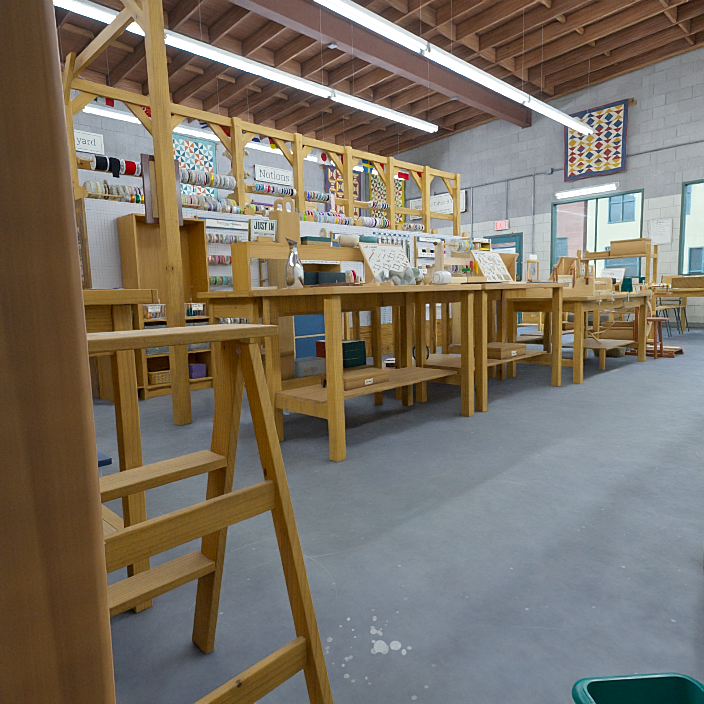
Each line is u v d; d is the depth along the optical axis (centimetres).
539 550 162.6
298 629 88.9
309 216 608.4
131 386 132.0
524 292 517.9
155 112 315.2
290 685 109.9
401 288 273.4
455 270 445.6
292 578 88.7
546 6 776.8
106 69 902.0
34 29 7.2
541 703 103.5
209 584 115.5
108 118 988.3
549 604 135.1
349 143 1341.6
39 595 7.6
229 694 77.0
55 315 7.5
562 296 425.1
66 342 7.6
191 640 125.2
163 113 316.6
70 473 7.8
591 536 170.9
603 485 214.1
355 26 757.8
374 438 292.0
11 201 7.1
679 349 595.1
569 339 813.1
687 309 955.0
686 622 127.2
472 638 122.8
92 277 425.7
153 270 459.8
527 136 1134.9
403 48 829.6
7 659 7.4
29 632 7.5
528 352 431.6
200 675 113.7
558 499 201.1
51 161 7.4
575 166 1059.3
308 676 88.2
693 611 131.3
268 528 183.2
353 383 288.3
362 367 364.9
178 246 327.8
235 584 148.5
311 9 699.4
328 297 245.4
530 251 1155.1
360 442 285.0
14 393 7.2
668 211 961.2
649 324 622.5
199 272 472.0
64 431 7.7
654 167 970.3
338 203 669.2
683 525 177.4
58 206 7.5
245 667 115.6
